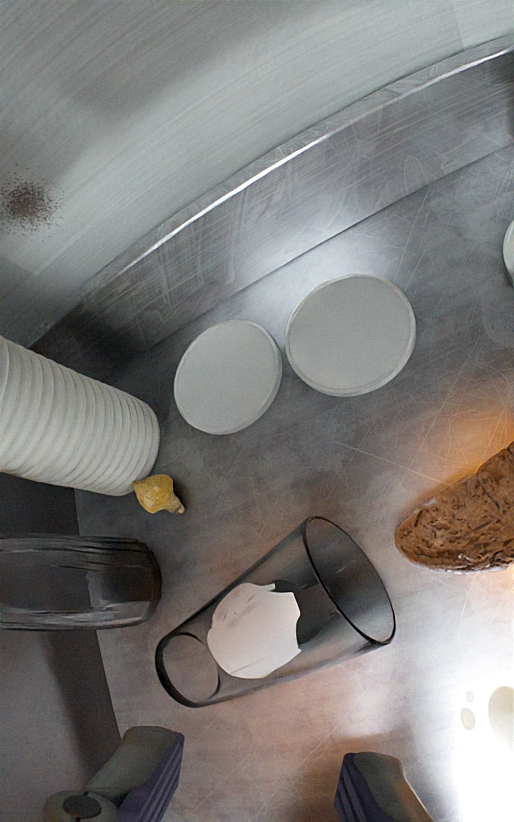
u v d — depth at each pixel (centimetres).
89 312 36.6
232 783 26.6
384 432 29.4
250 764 26.6
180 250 33.4
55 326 36.8
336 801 7.4
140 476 38.7
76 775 30.0
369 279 32.4
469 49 23.8
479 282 28.5
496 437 25.4
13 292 35.8
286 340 34.6
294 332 34.6
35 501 43.2
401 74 25.8
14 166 25.6
